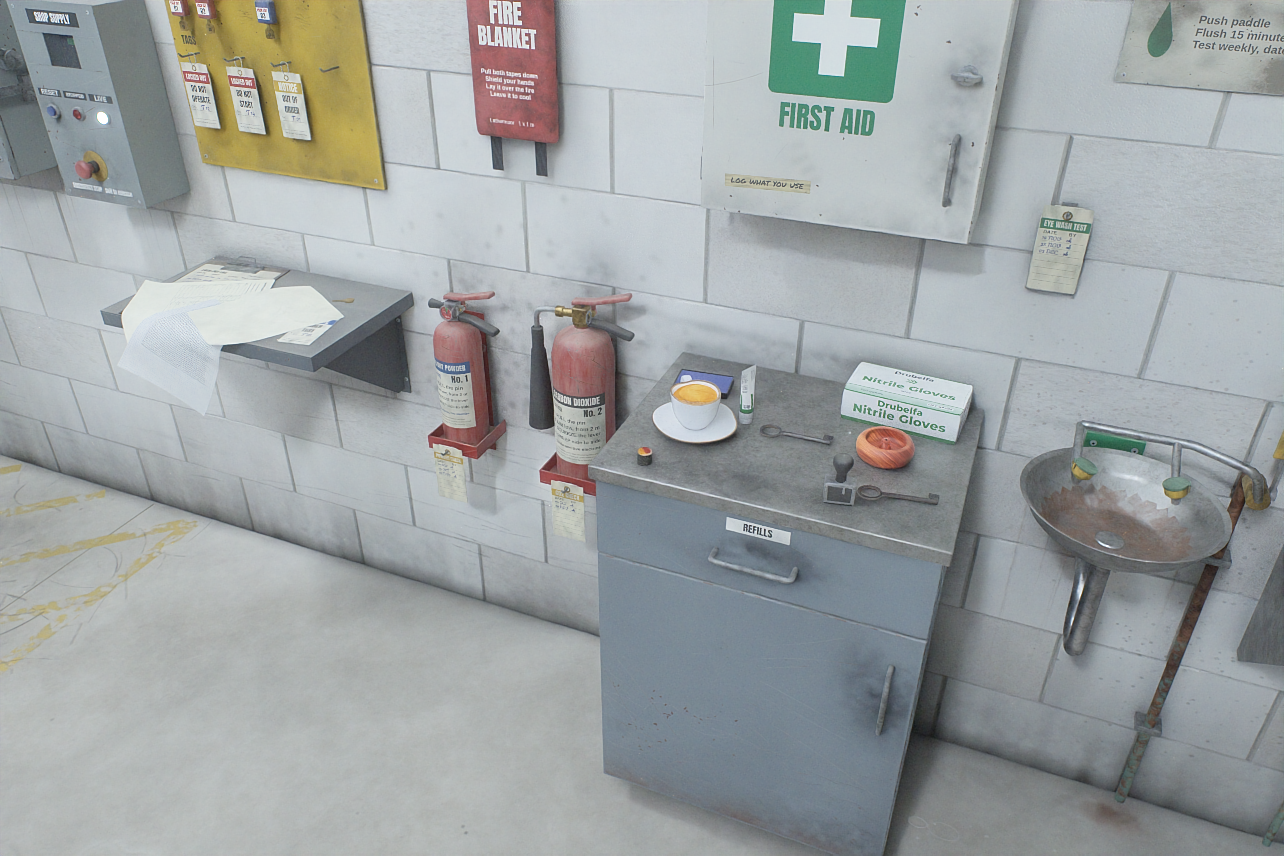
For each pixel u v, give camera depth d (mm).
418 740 2272
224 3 2043
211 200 2350
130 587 2726
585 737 2283
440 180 2065
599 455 1690
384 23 1934
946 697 2212
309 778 2179
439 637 2564
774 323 1921
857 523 1527
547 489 2382
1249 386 1633
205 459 2865
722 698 1826
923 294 1774
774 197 1637
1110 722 2073
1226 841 2056
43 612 2636
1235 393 1647
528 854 2020
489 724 2314
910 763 2224
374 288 2256
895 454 1637
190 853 2017
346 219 2216
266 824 2077
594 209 1955
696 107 1771
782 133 1579
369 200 2164
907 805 2128
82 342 2820
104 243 2575
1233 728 1962
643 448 1669
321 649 2524
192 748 2249
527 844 2040
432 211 2112
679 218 1891
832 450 1709
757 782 1903
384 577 2769
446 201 2085
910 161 1522
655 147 1839
